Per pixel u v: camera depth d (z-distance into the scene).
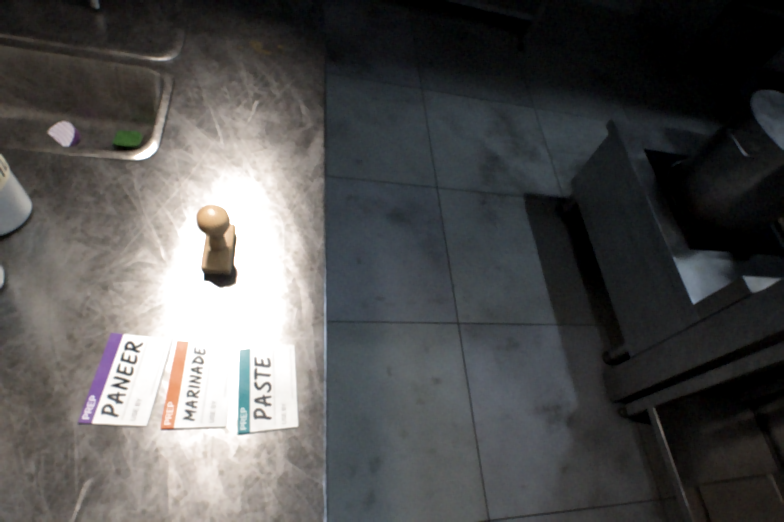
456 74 2.242
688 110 2.710
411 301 1.531
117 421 0.399
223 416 0.425
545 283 1.734
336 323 1.417
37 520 0.354
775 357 1.053
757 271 1.403
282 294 0.503
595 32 2.876
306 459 0.427
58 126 0.624
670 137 1.650
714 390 1.566
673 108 2.672
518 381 1.493
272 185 0.572
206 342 0.453
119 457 0.388
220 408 0.427
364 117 1.910
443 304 1.560
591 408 1.519
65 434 0.386
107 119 0.654
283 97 0.653
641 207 1.452
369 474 1.228
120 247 0.479
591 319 1.709
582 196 1.756
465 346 1.503
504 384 1.474
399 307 1.507
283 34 0.721
